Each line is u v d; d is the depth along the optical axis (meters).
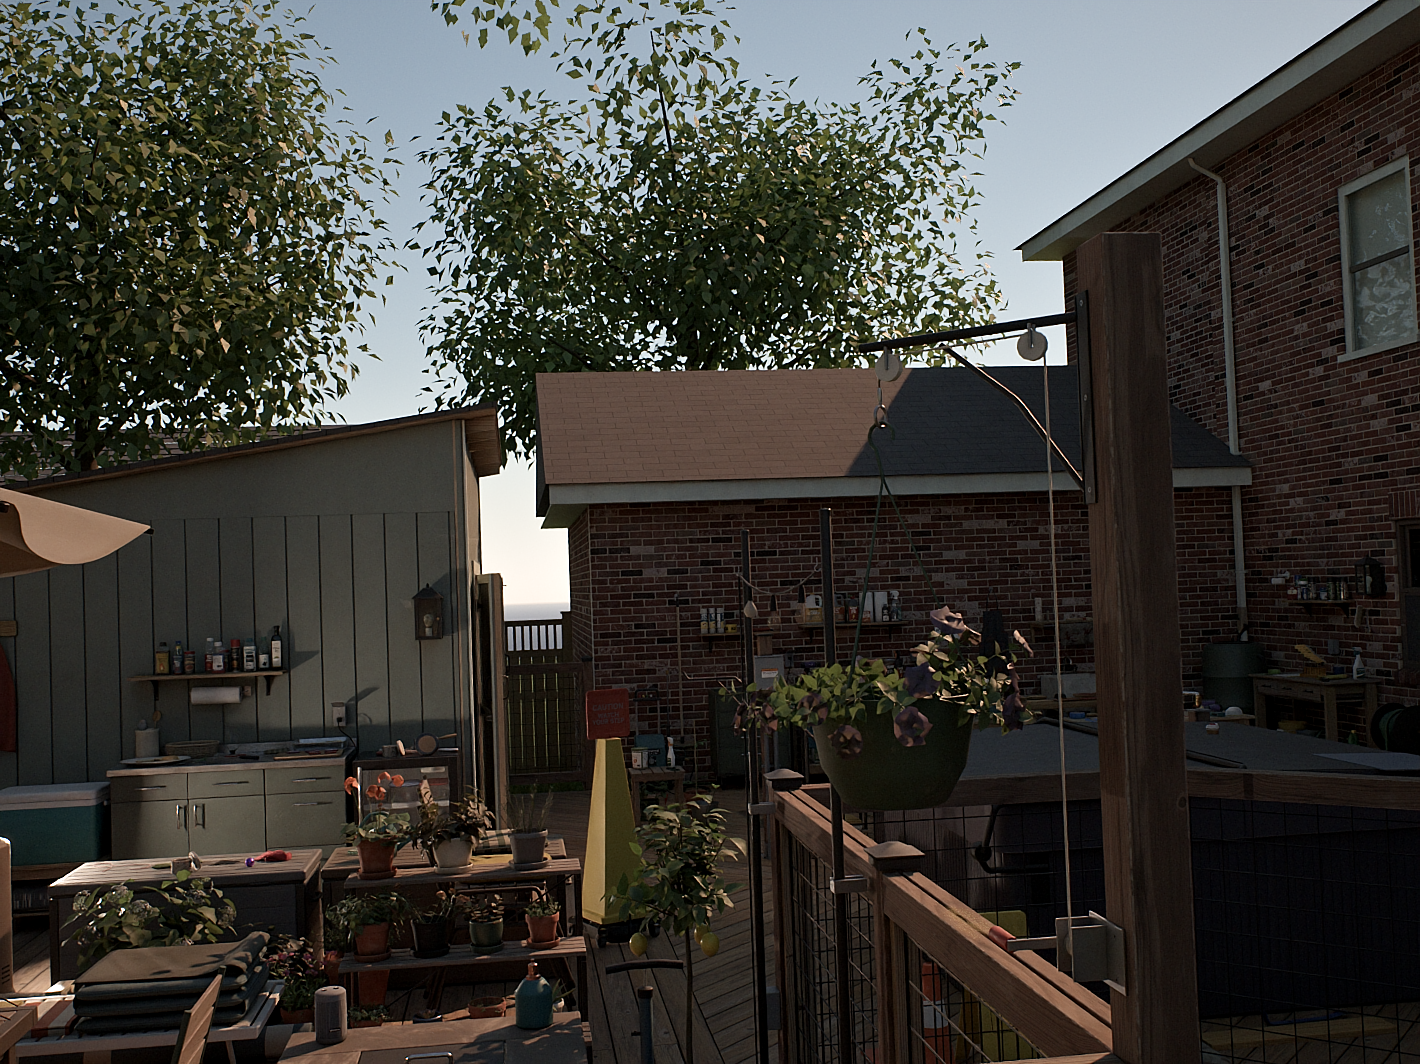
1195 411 14.509
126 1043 4.881
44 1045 4.844
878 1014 3.288
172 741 8.606
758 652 9.468
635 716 12.892
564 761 16.636
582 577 14.645
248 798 8.072
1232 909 5.735
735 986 6.414
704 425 13.978
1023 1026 2.334
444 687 8.840
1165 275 15.072
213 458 8.608
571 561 17.264
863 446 13.556
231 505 8.706
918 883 3.106
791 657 13.025
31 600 8.525
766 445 13.507
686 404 14.552
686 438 13.622
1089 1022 2.109
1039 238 17.371
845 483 12.893
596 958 6.988
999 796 4.670
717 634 12.780
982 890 5.824
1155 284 1.938
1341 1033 5.423
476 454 10.814
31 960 7.352
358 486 8.815
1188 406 14.655
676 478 12.663
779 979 4.558
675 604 12.980
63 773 8.513
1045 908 5.627
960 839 6.095
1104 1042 2.018
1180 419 14.555
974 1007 5.296
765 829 9.413
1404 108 11.017
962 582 13.361
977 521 13.406
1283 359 12.838
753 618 13.079
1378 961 5.813
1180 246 14.718
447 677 8.845
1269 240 13.012
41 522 3.825
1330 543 12.199
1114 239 1.933
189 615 8.647
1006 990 2.412
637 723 12.675
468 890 5.901
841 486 12.887
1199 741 6.857
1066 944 2.020
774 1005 4.547
